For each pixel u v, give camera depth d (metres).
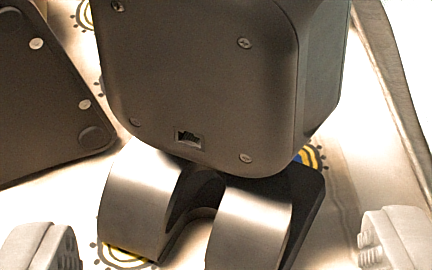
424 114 0.424
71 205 0.400
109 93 0.329
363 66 0.455
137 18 0.290
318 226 0.389
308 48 0.294
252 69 0.284
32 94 0.376
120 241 0.371
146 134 0.335
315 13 0.286
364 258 0.163
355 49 0.464
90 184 0.407
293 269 0.374
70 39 0.473
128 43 0.301
